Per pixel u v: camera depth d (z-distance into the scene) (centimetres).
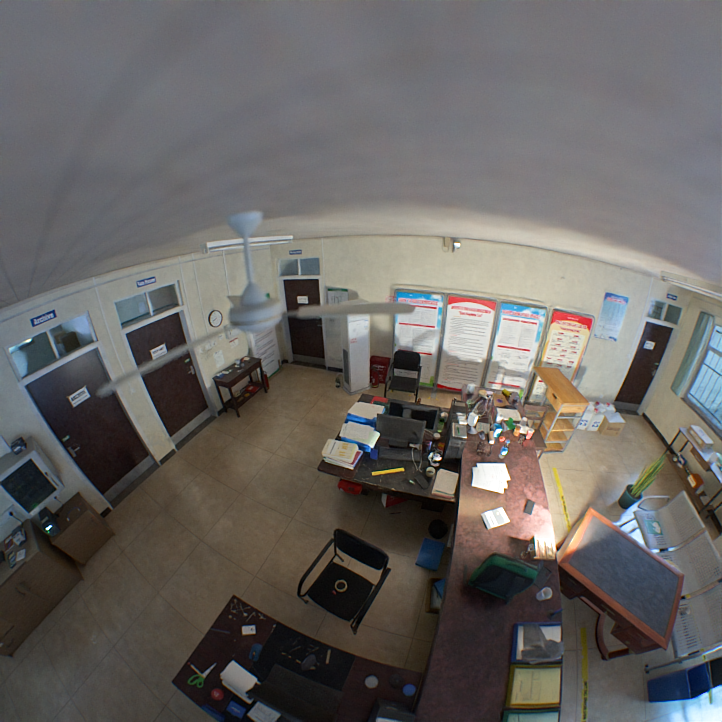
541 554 118.6
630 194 18.6
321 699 59.3
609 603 70.6
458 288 388.5
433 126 17.7
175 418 339.2
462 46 6.5
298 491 282.4
